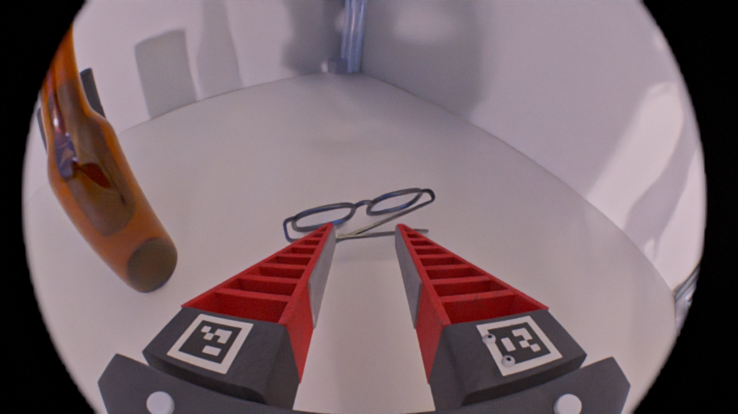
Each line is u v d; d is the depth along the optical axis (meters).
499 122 0.393
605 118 0.239
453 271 0.093
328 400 0.117
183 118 0.348
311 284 0.086
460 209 0.255
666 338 0.104
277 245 0.197
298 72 0.528
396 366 0.138
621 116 0.215
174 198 0.217
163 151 0.275
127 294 0.133
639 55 0.143
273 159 0.282
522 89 0.332
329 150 0.307
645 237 0.224
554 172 0.345
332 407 0.114
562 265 0.209
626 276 0.197
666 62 0.098
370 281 0.184
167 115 0.357
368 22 0.501
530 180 0.321
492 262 0.207
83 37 0.137
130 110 0.303
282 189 0.246
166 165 0.254
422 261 0.105
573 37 0.223
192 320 0.053
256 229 0.206
